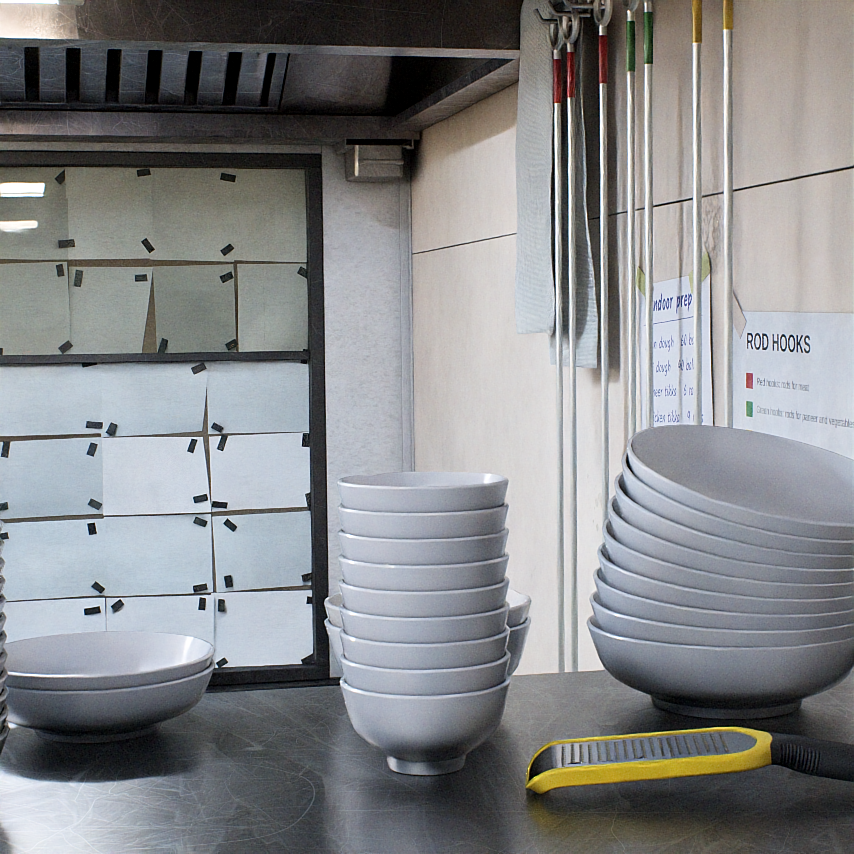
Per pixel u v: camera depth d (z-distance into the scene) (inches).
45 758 45.13
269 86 113.03
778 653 46.61
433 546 41.38
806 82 59.07
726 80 57.48
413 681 41.60
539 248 81.05
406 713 41.72
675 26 70.88
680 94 70.52
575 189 79.21
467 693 41.87
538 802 40.45
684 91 70.08
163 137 113.89
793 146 60.20
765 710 48.62
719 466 52.63
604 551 51.13
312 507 121.88
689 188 69.81
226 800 40.91
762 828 38.16
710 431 52.64
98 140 115.25
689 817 39.09
